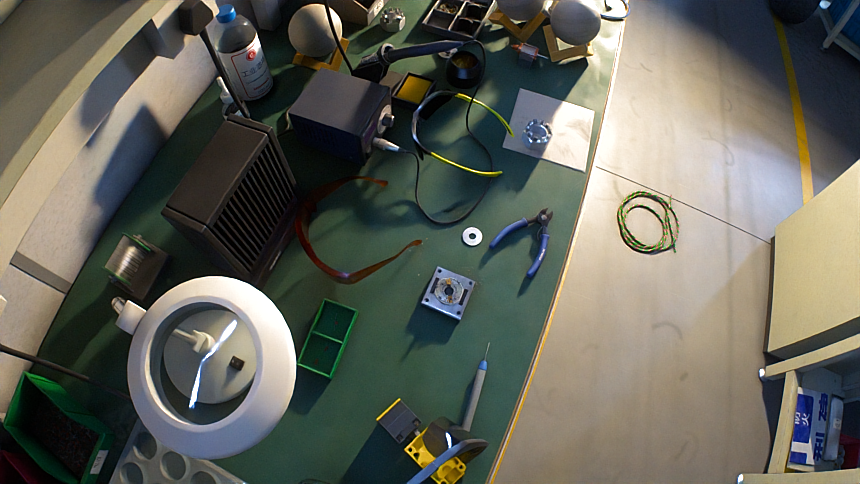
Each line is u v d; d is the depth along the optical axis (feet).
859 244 3.124
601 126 2.566
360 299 2.103
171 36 1.344
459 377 1.951
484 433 1.844
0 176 0.792
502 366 1.970
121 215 2.291
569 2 2.437
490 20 2.894
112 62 1.245
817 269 3.774
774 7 7.176
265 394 0.926
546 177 2.392
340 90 2.268
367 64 2.491
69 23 1.025
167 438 0.880
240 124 1.736
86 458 1.658
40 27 1.038
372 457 1.799
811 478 2.674
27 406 1.677
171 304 0.998
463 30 2.877
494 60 2.770
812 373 3.603
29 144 0.849
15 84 0.927
